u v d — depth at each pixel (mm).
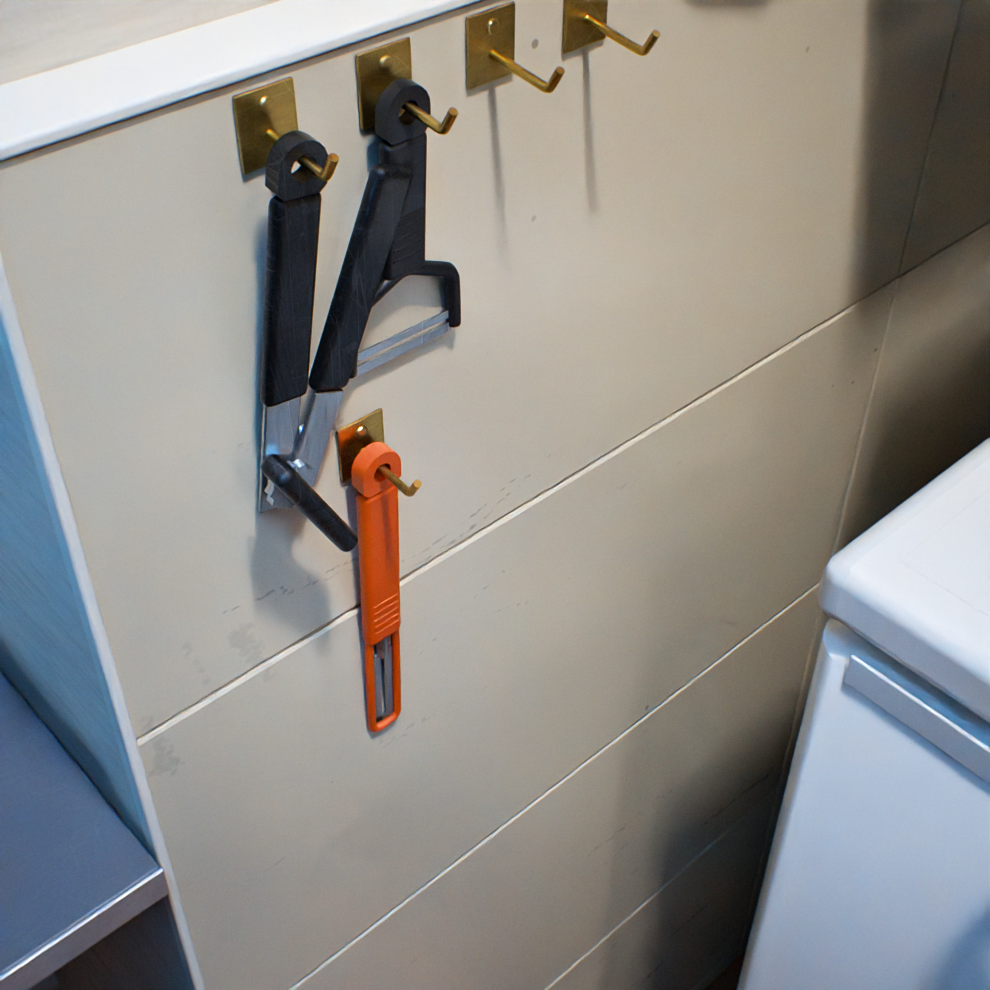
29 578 631
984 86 856
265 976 791
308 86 489
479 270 606
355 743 732
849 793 788
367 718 726
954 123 853
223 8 494
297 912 779
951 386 1077
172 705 610
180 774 639
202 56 468
